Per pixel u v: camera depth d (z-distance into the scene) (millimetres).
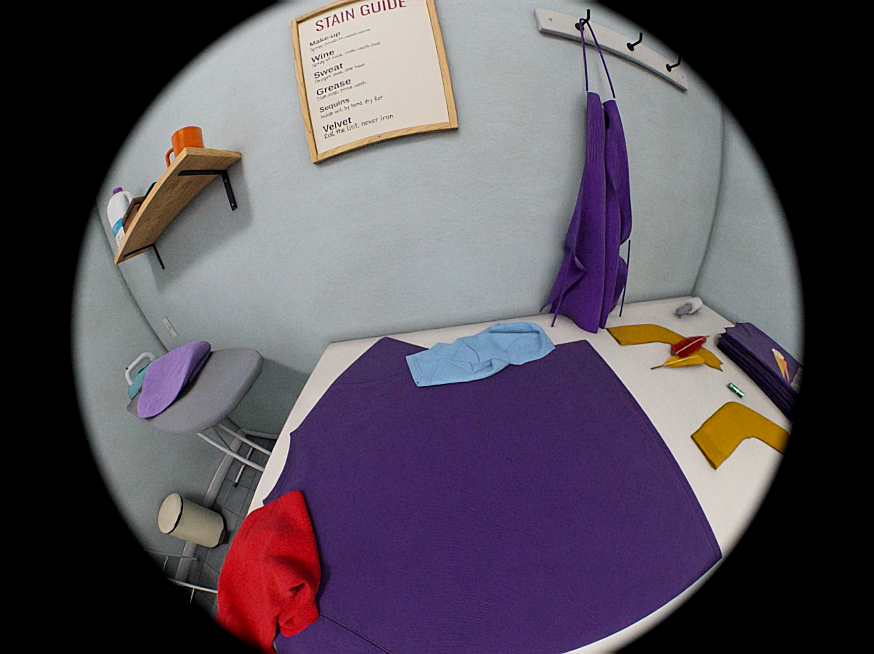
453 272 504
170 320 527
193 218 328
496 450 280
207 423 259
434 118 290
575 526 160
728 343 243
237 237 397
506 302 557
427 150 337
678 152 236
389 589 129
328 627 74
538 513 189
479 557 158
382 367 484
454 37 169
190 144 151
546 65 194
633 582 70
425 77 231
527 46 168
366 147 323
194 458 654
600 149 273
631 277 500
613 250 382
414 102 267
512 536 173
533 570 130
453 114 279
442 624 91
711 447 140
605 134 260
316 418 371
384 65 207
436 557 164
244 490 774
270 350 641
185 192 239
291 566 116
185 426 237
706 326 362
